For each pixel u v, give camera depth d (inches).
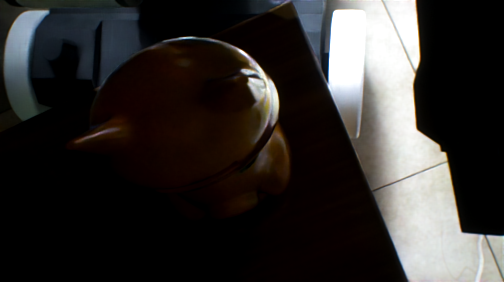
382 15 43.61
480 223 11.53
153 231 14.55
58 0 24.15
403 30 43.17
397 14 43.36
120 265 14.25
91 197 14.56
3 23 50.87
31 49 41.59
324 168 13.73
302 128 13.92
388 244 13.27
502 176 10.78
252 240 13.98
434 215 41.64
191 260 14.27
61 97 40.96
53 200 14.79
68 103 15.35
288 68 14.11
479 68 9.87
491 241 40.60
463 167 11.02
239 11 39.27
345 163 13.63
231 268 14.04
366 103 43.38
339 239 13.52
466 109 9.64
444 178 41.69
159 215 14.55
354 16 37.67
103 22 40.51
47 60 40.34
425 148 42.16
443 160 41.81
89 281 14.40
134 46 39.85
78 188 15.09
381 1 43.72
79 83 39.88
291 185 13.87
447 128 9.98
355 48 36.23
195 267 14.24
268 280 13.81
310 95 13.94
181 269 14.31
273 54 14.22
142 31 39.80
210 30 38.72
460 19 9.56
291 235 13.78
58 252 14.64
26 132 15.56
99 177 14.99
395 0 43.47
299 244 13.72
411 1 43.20
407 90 42.77
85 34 39.85
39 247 14.77
